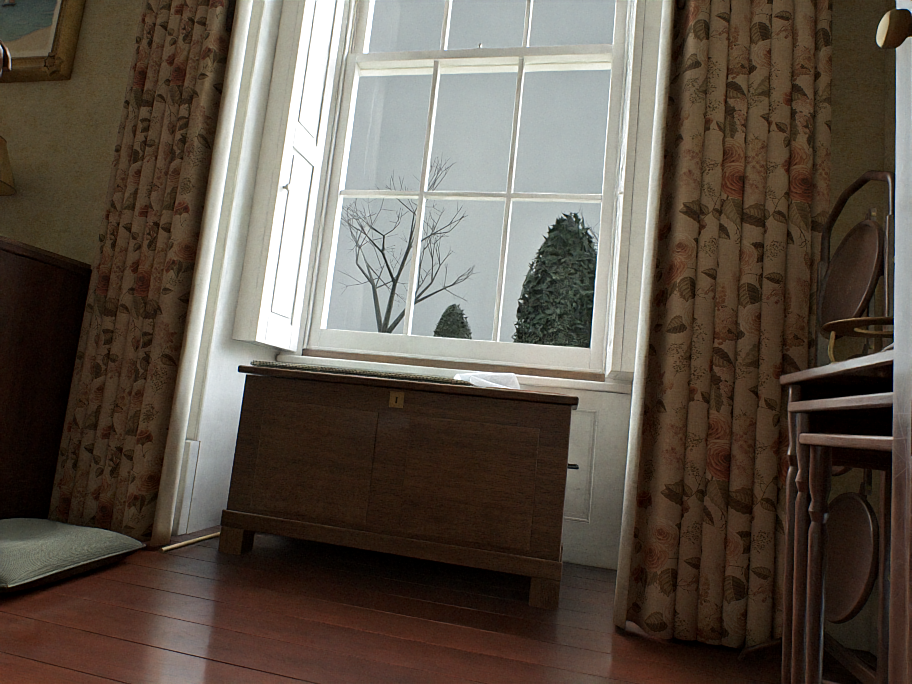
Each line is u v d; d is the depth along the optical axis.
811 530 0.759
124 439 1.605
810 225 1.329
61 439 1.706
